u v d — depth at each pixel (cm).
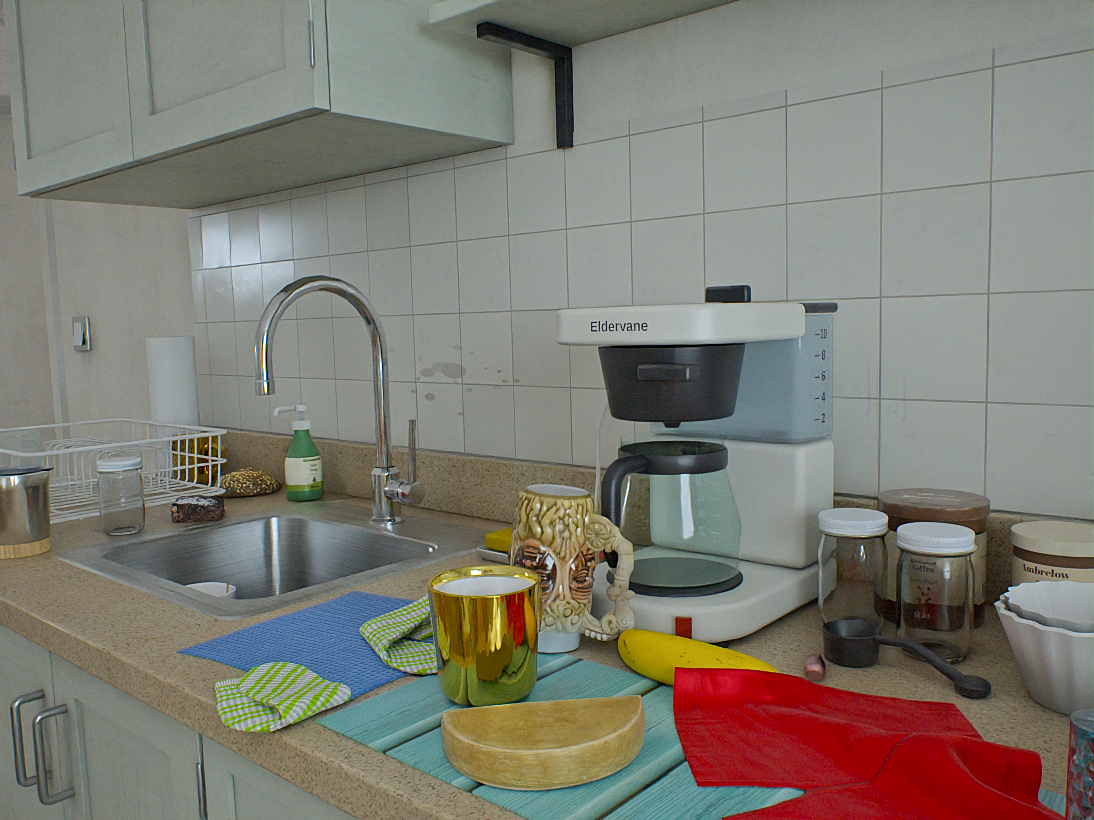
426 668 77.1
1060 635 63.9
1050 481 89.0
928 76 92.8
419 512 143.7
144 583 106.2
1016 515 90.0
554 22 111.8
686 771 59.2
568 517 79.4
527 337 132.1
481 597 67.1
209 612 95.0
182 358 179.5
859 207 98.7
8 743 116.0
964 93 90.7
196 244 190.6
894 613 86.2
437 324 144.4
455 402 143.4
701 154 110.7
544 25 112.8
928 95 93.0
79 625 92.9
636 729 60.4
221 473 187.2
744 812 53.8
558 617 79.8
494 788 57.8
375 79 112.0
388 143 127.3
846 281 100.4
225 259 183.7
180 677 78.2
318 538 139.5
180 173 146.7
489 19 110.0
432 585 71.3
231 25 117.1
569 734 58.6
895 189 96.0
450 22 110.6
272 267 173.0
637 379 82.7
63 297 238.3
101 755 96.5
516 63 129.2
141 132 133.8
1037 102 86.6
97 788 98.1
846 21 98.2
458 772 59.9
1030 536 79.4
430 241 143.7
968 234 91.7
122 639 88.3
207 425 194.6
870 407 100.0
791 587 88.0
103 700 93.0
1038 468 89.6
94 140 144.1
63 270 236.7
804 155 102.2
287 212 168.2
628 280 119.6
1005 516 89.7
